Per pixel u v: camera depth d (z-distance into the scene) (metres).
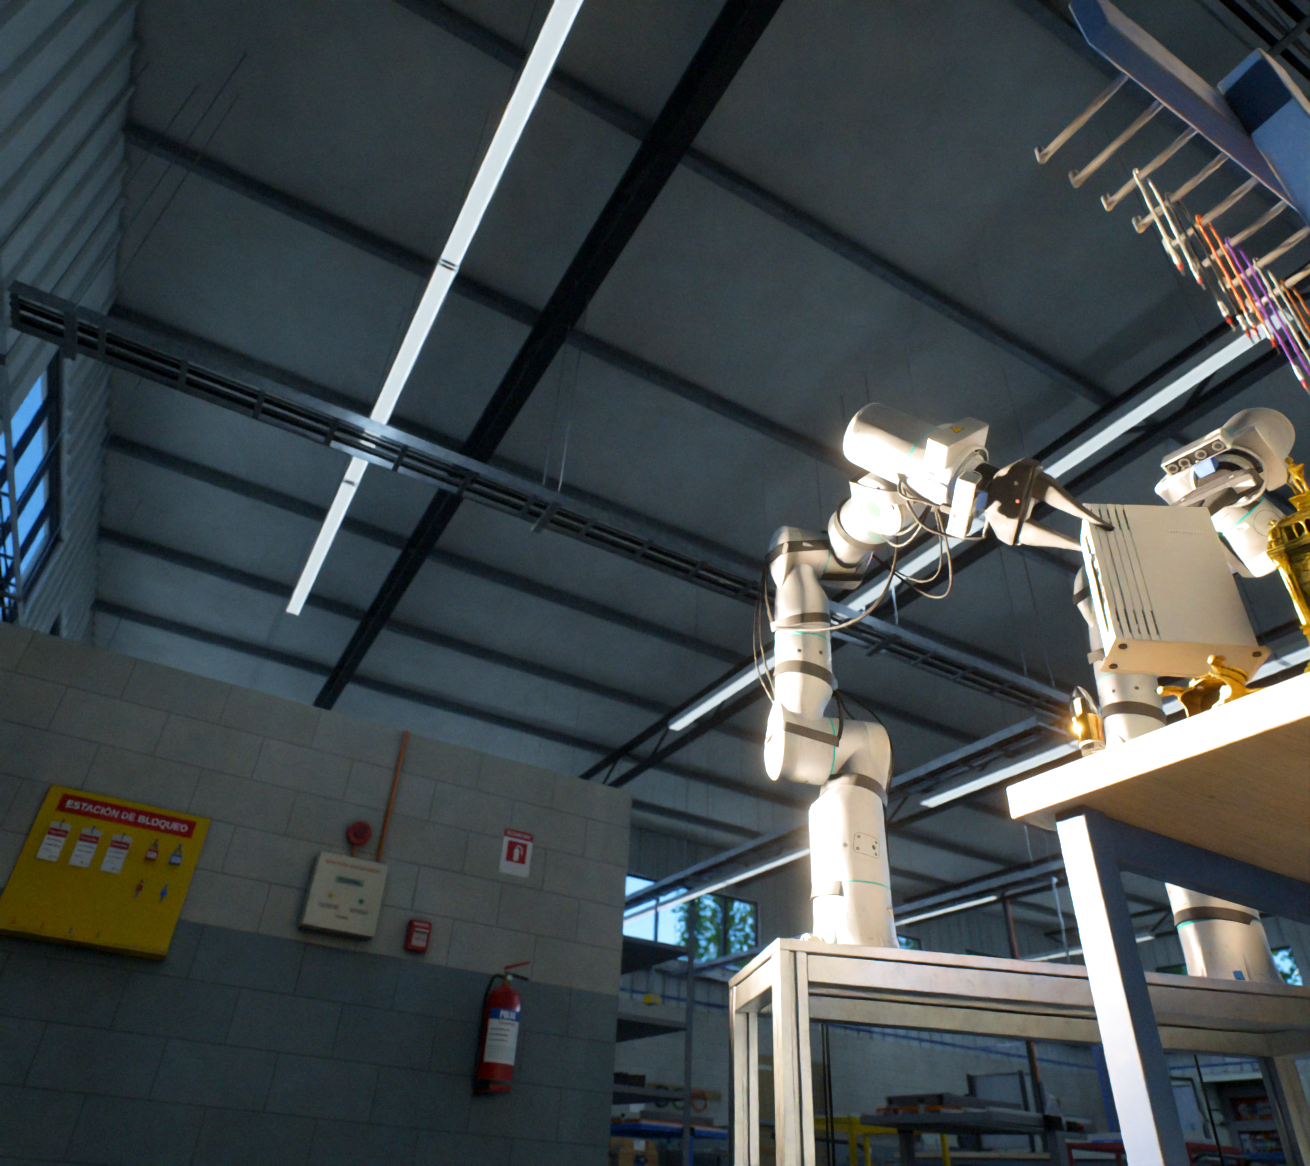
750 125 4.534
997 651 8.595
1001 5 3.999
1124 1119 0.850
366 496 7.250
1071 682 8.996
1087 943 0.943
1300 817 0.996
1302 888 1.161
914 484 1.262
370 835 3.861
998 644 8.489
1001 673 5.004
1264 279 0.845
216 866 3.548
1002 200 4.778
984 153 4.571
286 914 3.588
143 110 4.661
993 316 5.403
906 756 10.707
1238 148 0.759
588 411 6.297
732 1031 1.418
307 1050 3.394
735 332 5.637
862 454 1.315
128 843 3.413
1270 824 1.018
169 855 3.474
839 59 4.240
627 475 6.833
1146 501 6.684
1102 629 1.042
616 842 4.484
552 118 4.569
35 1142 2.888
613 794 4.611
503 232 5.145
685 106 4.317
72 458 6.157
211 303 5.704
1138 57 0.705
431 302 3.495
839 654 8.832
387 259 5.229
